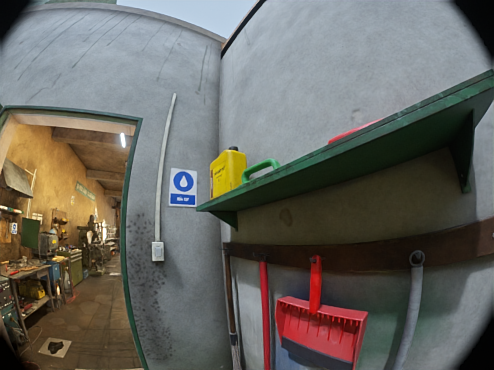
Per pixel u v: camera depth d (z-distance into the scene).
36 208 1.306
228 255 0.607
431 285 0.111
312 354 0.217
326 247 0.307
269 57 0.566
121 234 0.508
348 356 0.157
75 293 1.606
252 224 0.571
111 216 7.703
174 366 0.405
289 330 0.299
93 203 4.631
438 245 0.115
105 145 2.436
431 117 0.075
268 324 0.369
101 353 0.646
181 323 0.523
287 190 0.346
